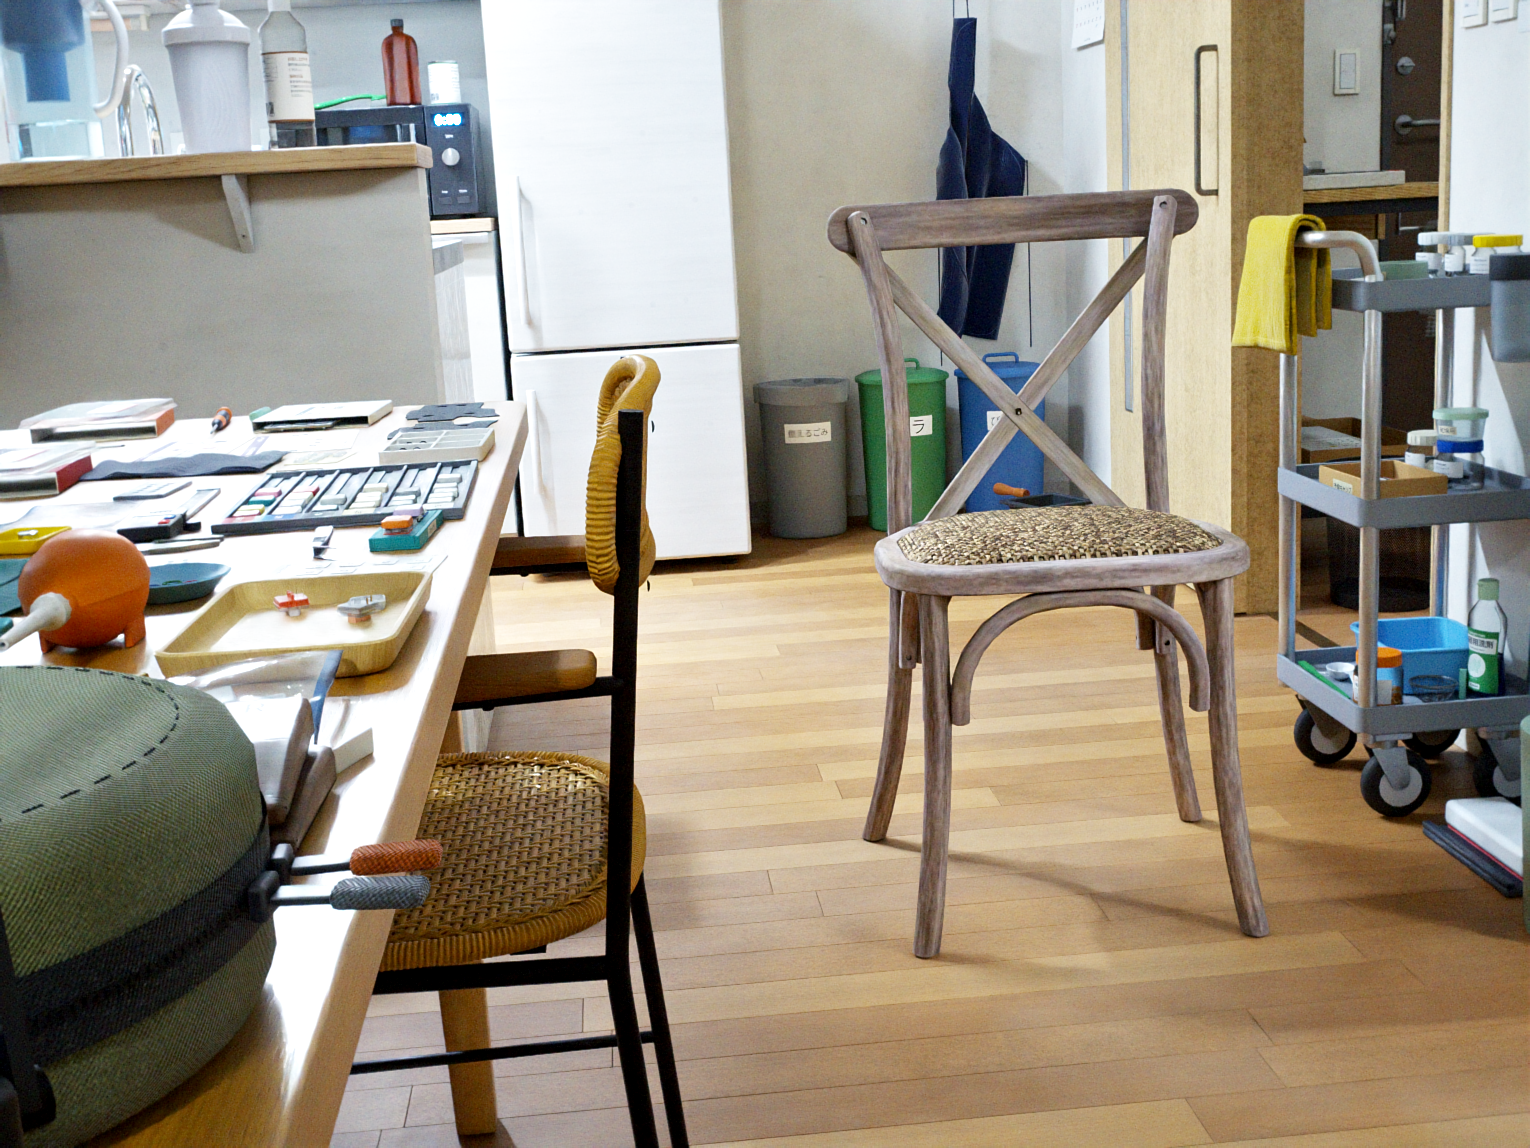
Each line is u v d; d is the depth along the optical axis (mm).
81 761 405
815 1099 1860
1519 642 2649
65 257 2598
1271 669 3356
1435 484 2490
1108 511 2329
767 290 5004
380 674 756
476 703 1179
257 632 826
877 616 3934
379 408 1691
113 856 372
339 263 2635
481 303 4525
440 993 1783
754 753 3019
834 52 4895
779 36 4873
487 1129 1821
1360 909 2259
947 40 4917
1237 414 3671
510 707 3374
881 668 3508
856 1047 1967
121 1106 378
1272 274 2499
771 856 2546
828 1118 1820
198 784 402
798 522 4834
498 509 1217
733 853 2566
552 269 4299
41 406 2635
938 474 4866
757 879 2464
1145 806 2667
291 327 2646
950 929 2265
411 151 2515
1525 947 2126
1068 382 5127
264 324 2642
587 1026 2052
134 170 2486
